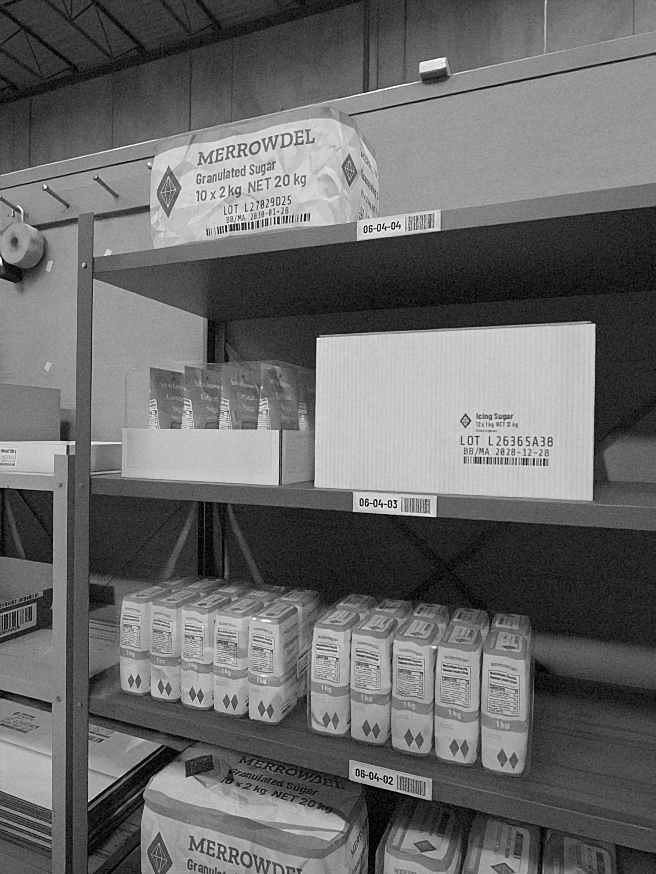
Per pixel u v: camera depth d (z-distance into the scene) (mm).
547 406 752
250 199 921
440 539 1222
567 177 1128
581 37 8427
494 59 8896
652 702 1004
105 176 1566
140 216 1521
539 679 1097
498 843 863
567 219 719
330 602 1317
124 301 1541
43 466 1091
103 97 11833
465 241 807
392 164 1262
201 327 1448
